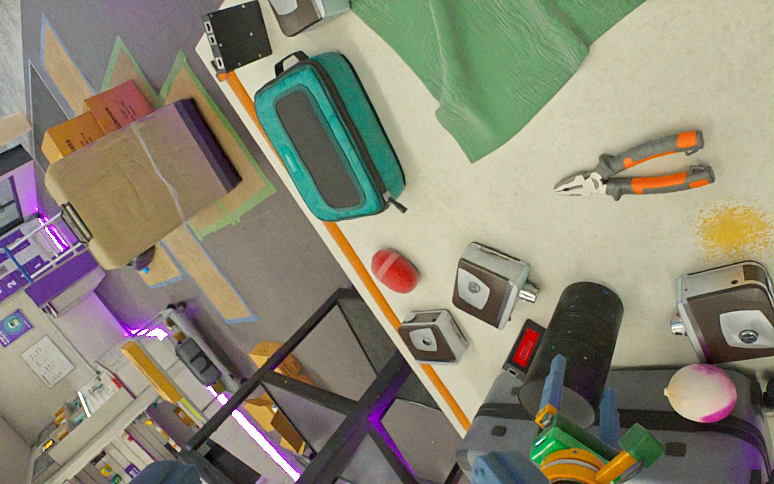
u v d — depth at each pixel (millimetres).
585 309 546
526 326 697
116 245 1597
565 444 352
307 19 544
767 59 329
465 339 840
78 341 7245
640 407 551
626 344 615
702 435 460
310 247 2053
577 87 454
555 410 394
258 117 682
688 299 459
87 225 1526
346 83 597
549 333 551
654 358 597
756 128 365
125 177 1643
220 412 1381
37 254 6742
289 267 2295
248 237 2378
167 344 5673
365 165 618
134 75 2114
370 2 539
